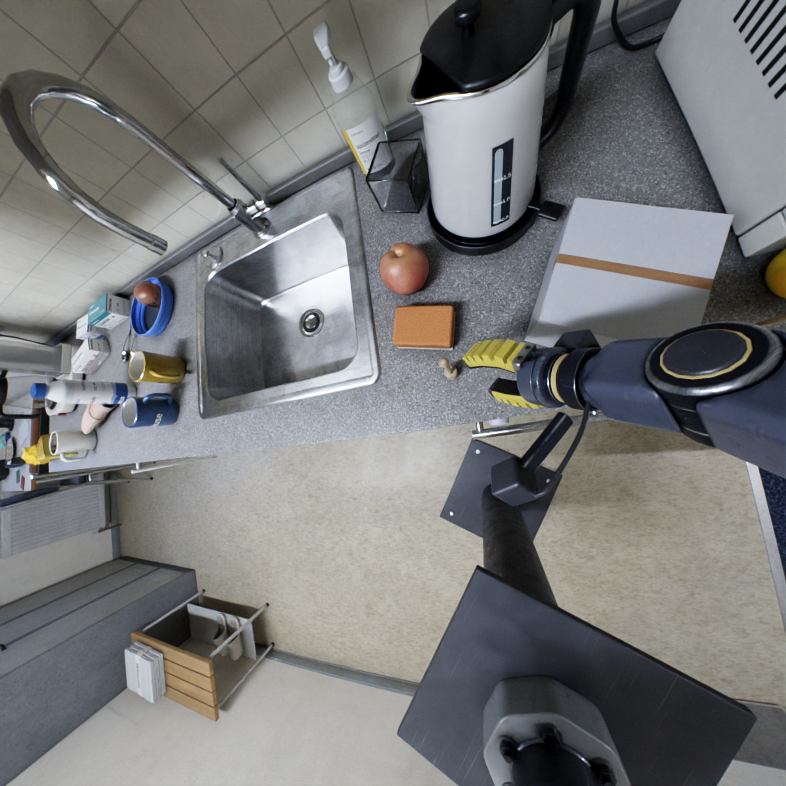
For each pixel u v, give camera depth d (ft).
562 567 3.445
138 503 7.162
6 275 1.945
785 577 2.606
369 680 4.168
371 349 1.436
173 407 2.004
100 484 7.115
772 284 0.810
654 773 0.806
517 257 1.213
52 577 6.006
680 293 0.725
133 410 1.895
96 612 4.586
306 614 4.852
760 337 0.274
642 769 0.819
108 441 2.471
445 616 3.946
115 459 2.396
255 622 5.299
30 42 0.853
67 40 0.871
